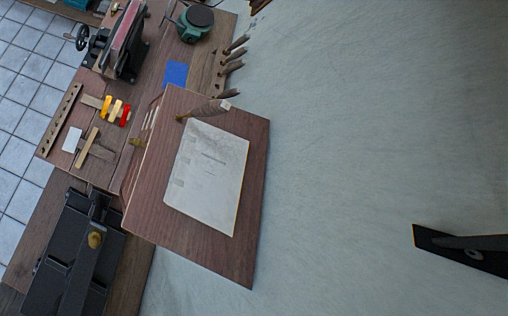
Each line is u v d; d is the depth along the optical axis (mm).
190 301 418
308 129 314
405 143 207
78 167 536
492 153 159
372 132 236
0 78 1569
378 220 204
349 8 327
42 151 542
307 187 282
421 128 200
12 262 655
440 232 164
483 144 164
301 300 240
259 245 318
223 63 593
